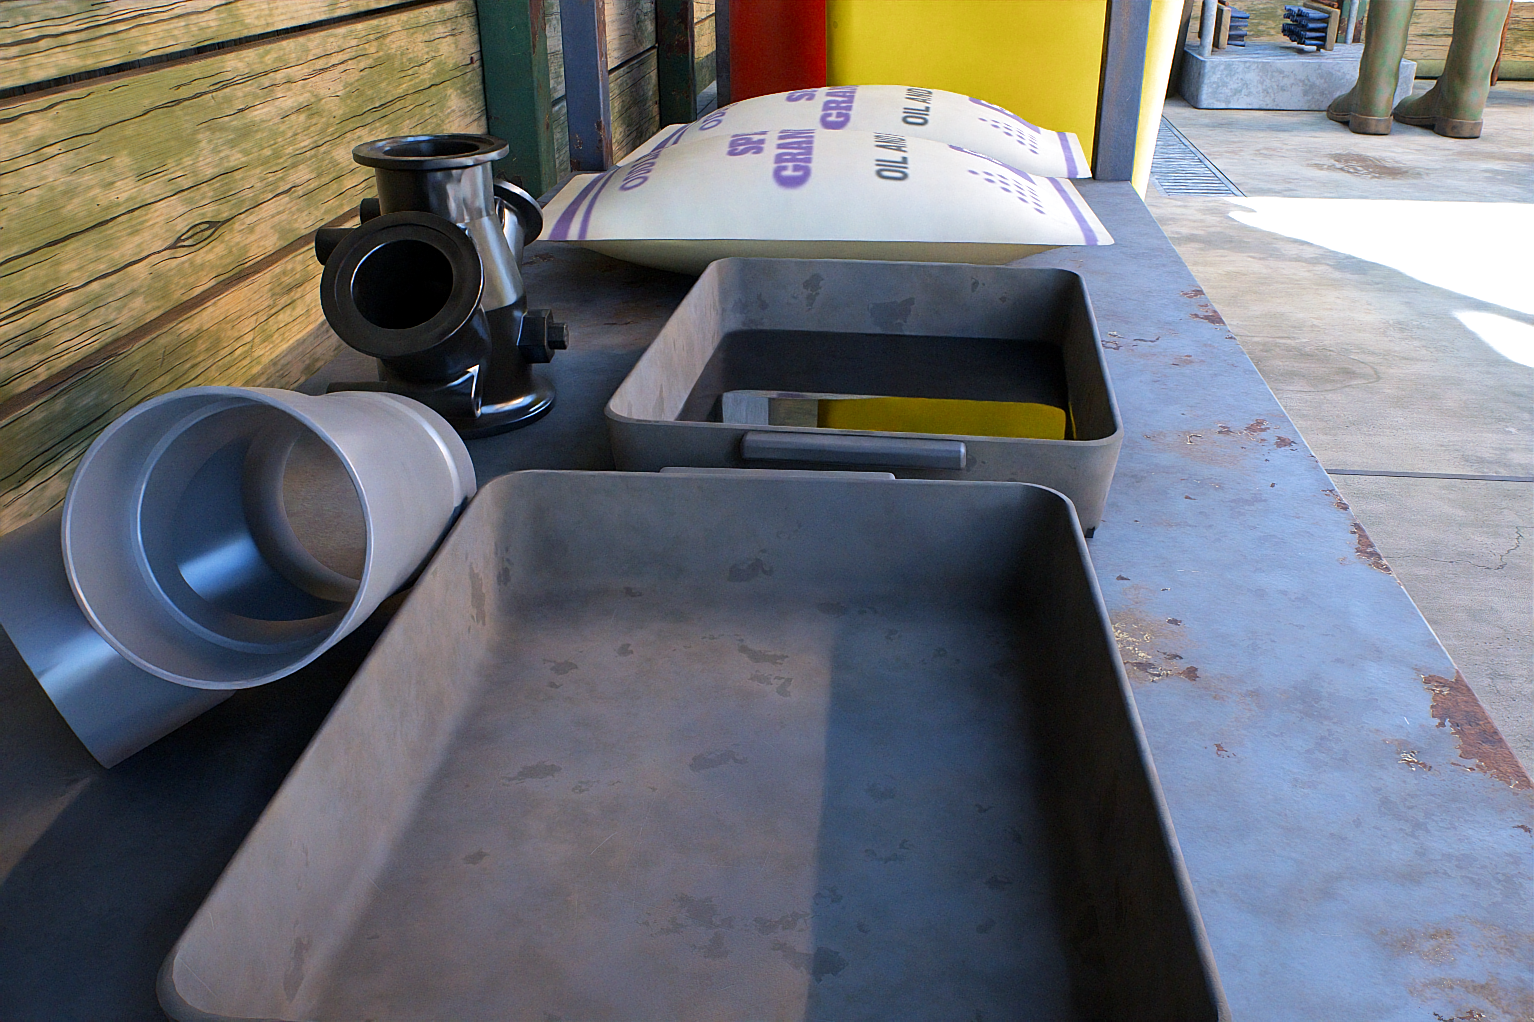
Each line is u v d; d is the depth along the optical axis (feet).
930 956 1.191
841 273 2.797
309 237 3.501
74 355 2.475
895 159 3.074
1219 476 2.199
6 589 1.318
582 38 4.440
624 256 3.060
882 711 1.548
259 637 1.359
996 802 1.392
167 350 2.789
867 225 2.972
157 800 1.424
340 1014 1.131
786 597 1.796
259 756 1.497
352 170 3.661
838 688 1.593
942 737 1.500
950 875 1.289
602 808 1.386
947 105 3.868
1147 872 1.121
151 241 2.709
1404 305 5.206
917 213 2.969
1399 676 1.639
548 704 1.564
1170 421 2.427
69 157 2.432
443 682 1.535
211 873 1.318
